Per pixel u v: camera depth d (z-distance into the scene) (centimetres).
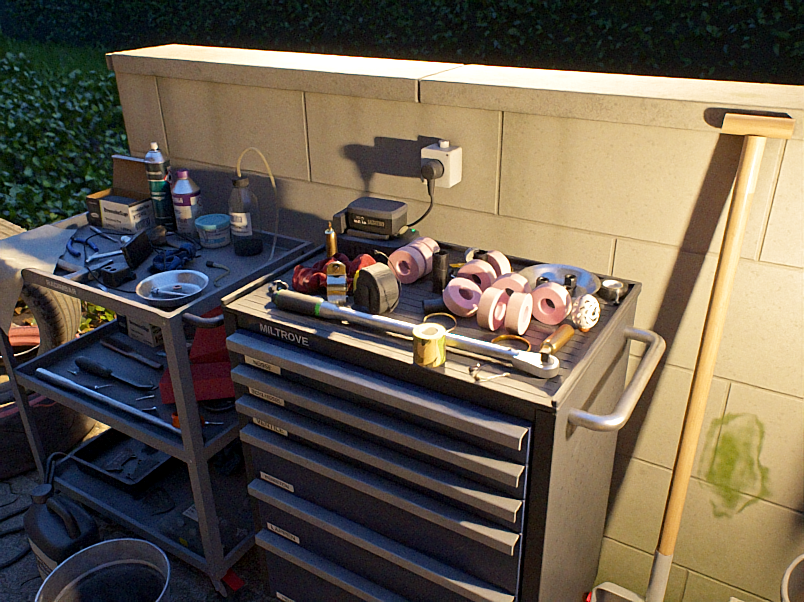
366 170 160.4
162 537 176.5
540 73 146.0
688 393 139.7
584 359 106.4
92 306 315.4
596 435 126.7
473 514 113.1
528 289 120.4
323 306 120.5
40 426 221.5
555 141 134.0
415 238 143.9
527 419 101.2
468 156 145.1
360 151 159.2
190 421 147.5
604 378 121.7
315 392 121.4
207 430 164.8
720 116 116.1
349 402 118.3
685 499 149.6
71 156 539.7
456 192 150.0
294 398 121.5
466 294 123.5
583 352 110.5
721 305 121.0
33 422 194.3
